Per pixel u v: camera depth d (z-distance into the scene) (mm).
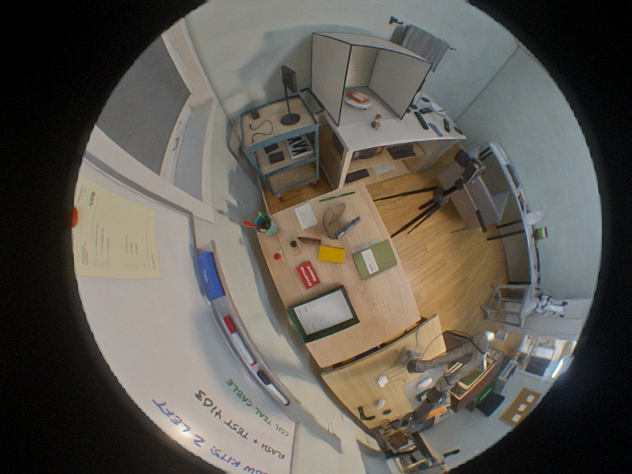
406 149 1201
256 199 1087
